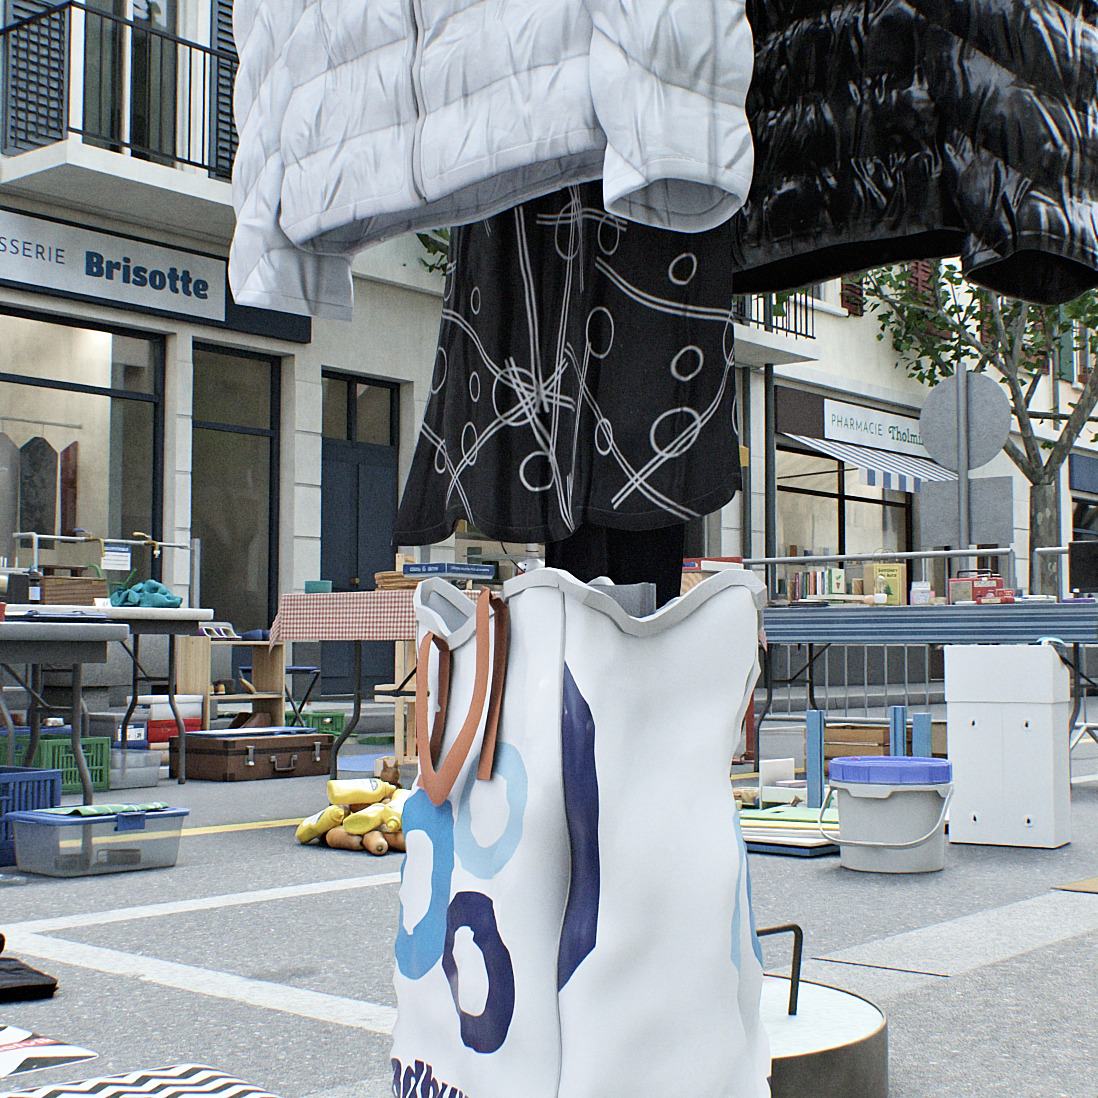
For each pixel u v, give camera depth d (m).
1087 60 1.568
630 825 1.131
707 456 1.507
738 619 1.171
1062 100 1.539
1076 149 1.546
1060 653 4.760
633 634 1.174
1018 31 1.499
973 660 4.790
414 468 1.796
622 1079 1.102
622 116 1.331
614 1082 1.098
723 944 1.141
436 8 1.527
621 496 1.549
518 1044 1.124
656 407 1.534
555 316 1.645
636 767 1.162
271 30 1.719
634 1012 1.111
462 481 1.705
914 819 4.152
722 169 1.345
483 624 1.185
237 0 1.775
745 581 1.167
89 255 12.605
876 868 4.163
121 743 7.166
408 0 1.553
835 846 4.544
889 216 1.596
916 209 1.574
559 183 1.502
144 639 9.860
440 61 1.517
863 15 1.622
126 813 4.137
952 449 10.186
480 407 1.691
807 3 1.664
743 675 1.181
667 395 1.532
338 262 1.774
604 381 1.569
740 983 1.186
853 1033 1.542
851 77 1.630
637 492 1.540
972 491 10.089
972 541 10.072
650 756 1.171
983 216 1.509
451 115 1.505
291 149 1.698
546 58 1.418
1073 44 1.548
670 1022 1.124
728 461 1.457
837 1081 1.485
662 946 1.129
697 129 1.328
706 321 1.515
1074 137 1.545
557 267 1.648
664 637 1.187
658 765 1.169
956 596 7.648
